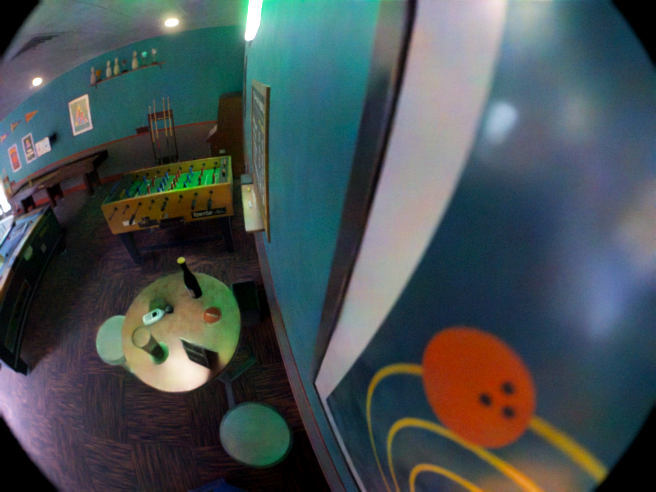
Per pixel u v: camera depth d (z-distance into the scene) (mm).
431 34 73
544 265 53
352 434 270
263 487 836
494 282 74
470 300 87
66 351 1015
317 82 234
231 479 834
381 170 140
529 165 54
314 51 226
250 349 1703
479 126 70
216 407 1261
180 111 3429
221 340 775
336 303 238
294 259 496
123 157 3389
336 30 166
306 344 530
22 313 701
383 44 99
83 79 1838
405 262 131
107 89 2335
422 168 106
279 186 559
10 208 1687
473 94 67
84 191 3135
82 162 2639
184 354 691
